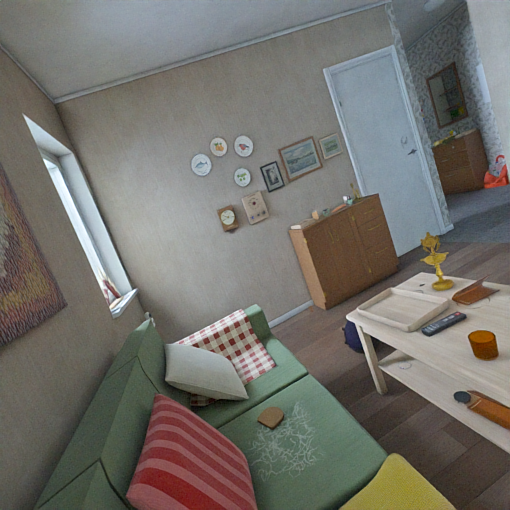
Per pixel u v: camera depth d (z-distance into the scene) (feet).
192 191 9.196
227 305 9.614
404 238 11.226
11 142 4.566
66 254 4.938
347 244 9.352
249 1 7.631
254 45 9.501
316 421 3.325
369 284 9.827
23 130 5.238
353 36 10.358
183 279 9.234
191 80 9.060
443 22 15.114
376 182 10.825
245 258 9.701
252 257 9.759
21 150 4.814
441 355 3.435
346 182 10.512
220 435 2.969
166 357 4.556
